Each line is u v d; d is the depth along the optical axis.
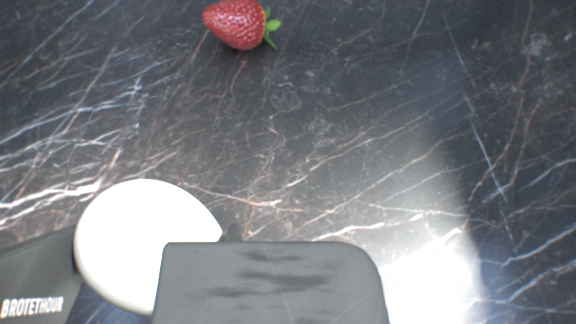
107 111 0.296
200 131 0.290
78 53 0.313
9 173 0.279
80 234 0.128
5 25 0.322
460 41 0.317
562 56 0.312
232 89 0.302
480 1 0.331
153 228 0.125
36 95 0.300
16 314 0.110
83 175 0.278
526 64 0.310
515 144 0.286
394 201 0.272
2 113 0.295
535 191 0.274
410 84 0.304
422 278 0.254
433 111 0.296
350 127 0.291
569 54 0.313
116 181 0.277
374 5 0.330
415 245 0.262
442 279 0.254
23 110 0.296
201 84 0.304
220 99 0.299
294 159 0.282
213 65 0.309
